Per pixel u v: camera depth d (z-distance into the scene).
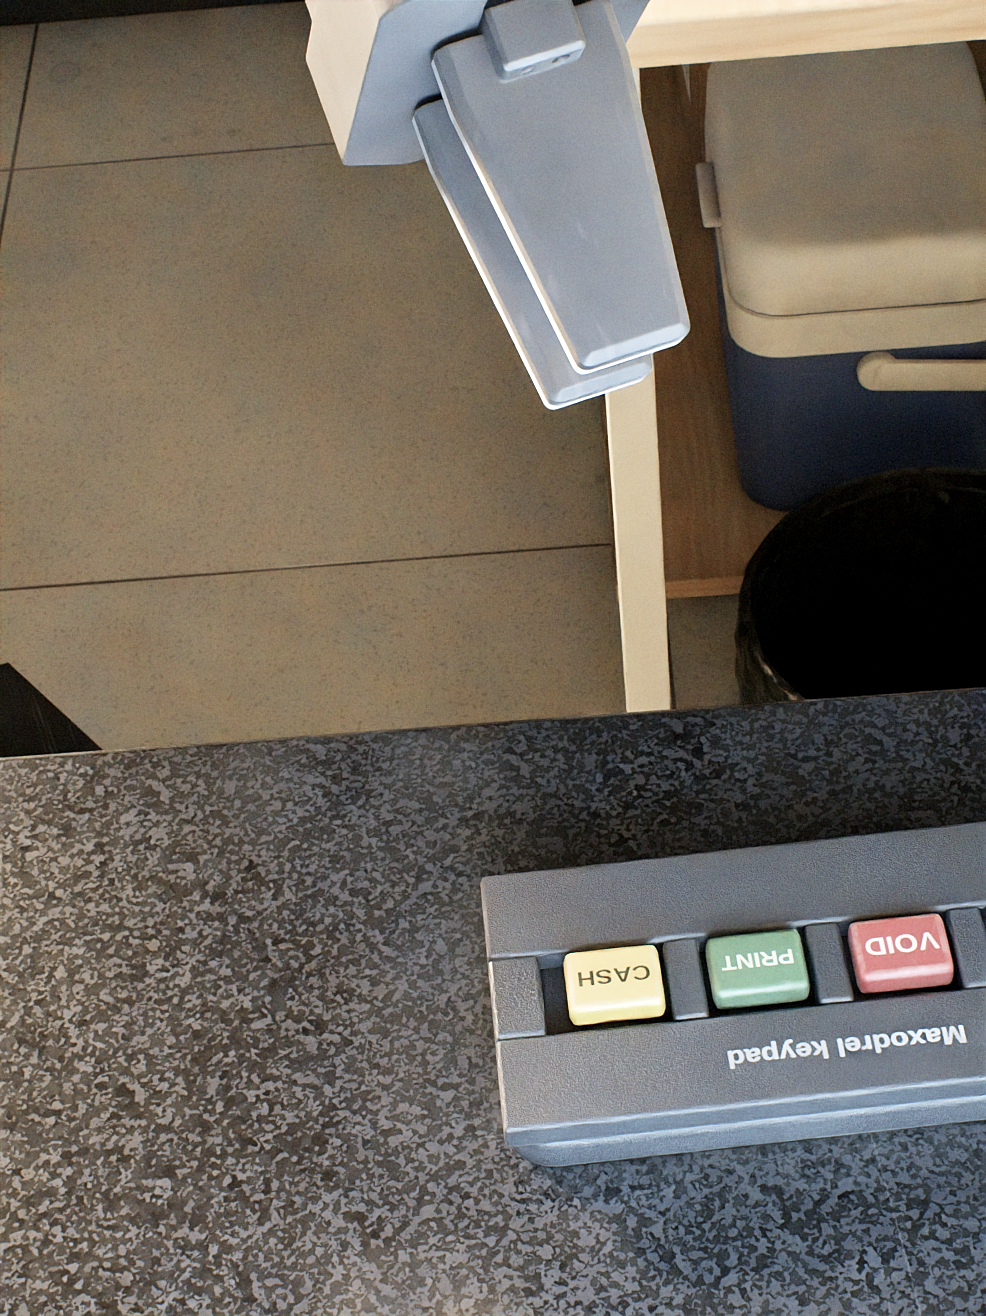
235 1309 0.625
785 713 0.742
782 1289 0.617
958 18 1.147
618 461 1.371
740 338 1.800
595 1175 0.642
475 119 0.447
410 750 0.744
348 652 2.098
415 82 0.470
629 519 1.401
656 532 1.409
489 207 0.482
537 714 2.035
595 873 0.682
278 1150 0.655
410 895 0.708
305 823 0.728
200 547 2.197
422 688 2.064
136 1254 0.637
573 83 0.450
